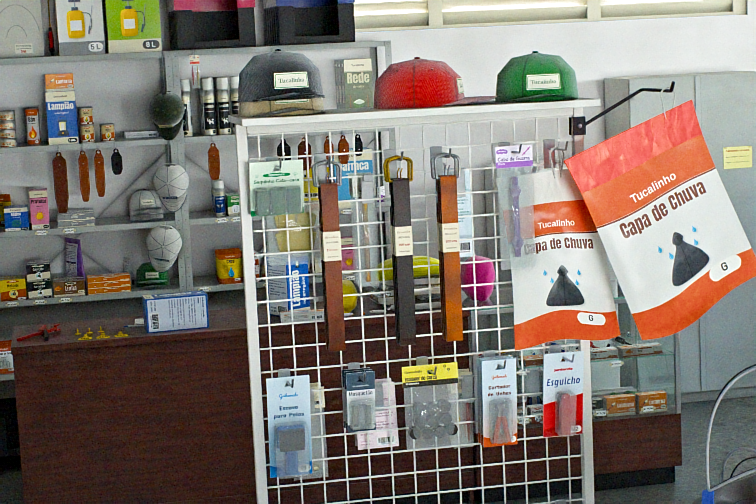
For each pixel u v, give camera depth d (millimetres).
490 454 7106
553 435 3411
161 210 8306
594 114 9001
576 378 3388
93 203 8485
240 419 6881
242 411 6878
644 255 3263
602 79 8985
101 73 8409
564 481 7239
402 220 3216
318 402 3372
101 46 8026
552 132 8963
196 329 6829
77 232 8094
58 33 7971
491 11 8834
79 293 8148
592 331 3370
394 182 3203
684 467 7596
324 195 3177
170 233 8102
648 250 3263
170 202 8159
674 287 3280
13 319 8473
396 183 3204
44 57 7953
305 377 3262
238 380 6858
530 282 3332
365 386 3272
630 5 8996
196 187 8587
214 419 6857
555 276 3333
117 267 8553
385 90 3258
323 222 3183
